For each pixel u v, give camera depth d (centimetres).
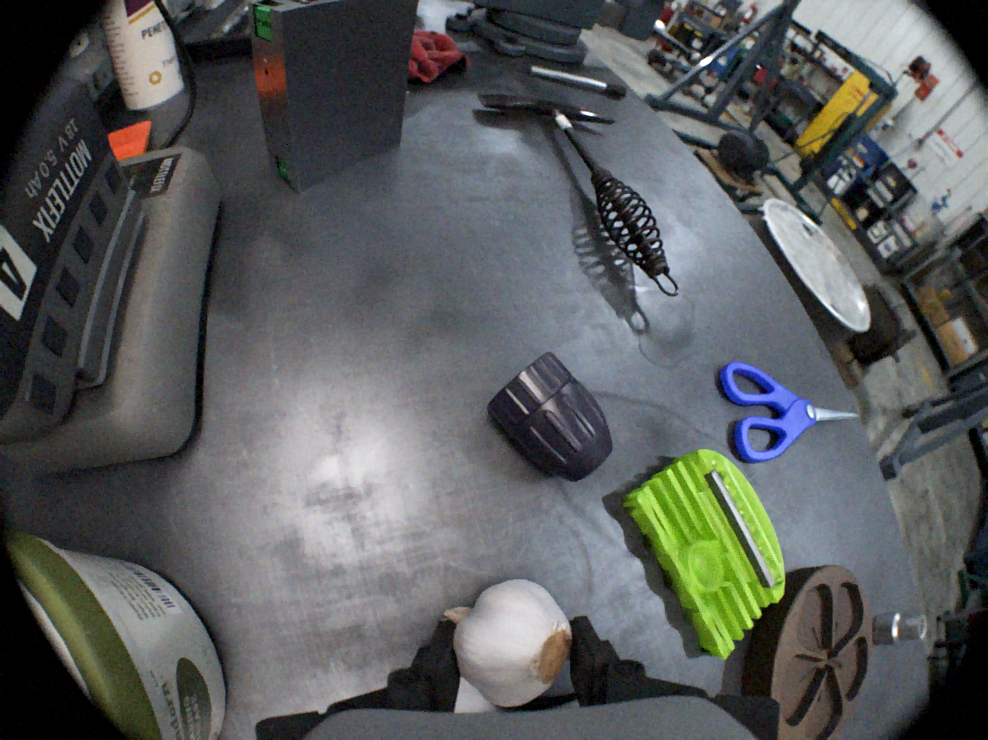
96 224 8.9
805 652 14.9
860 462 27.2
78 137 6.8
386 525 15.5
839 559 21.4
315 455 15.9
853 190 376.9
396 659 12.8
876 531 24.0
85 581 5.7
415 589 14.5
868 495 25.6
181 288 14.1
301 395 16.9
